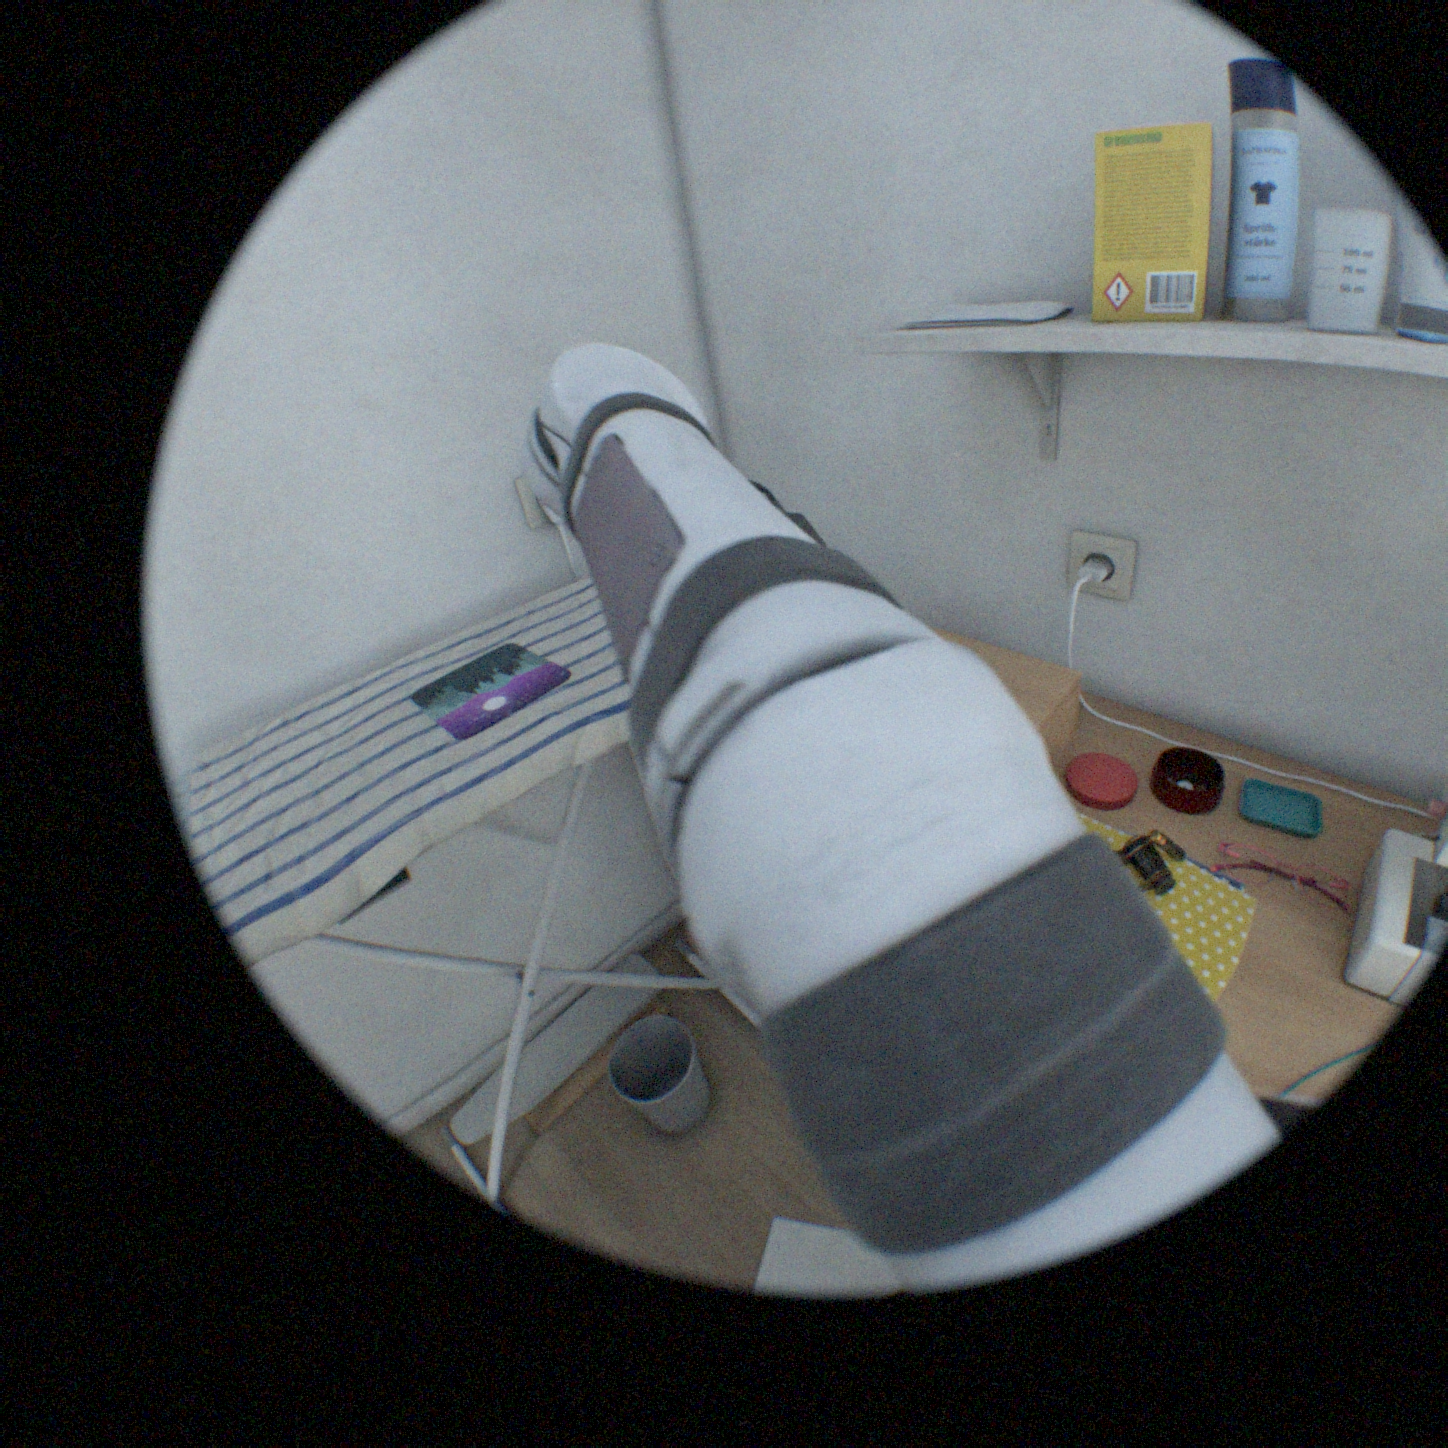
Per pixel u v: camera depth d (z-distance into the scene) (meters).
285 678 0.729
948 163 0.679
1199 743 0.735
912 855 0.059
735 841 0.062
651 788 0.084
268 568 0.688
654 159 0.932
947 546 0.920
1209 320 0.495
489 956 1.054
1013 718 0.073
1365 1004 0.418
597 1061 1.104
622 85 0.855
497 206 0.783
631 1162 0.943
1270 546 0.620
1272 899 0.531
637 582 0.118
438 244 0.743
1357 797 0.616
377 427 0.750
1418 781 0.590
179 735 0.627
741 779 0.064
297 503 0.699
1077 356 0.680
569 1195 0.881
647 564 0.115
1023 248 0.667
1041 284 0.672
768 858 0.060
